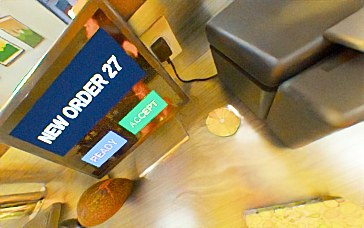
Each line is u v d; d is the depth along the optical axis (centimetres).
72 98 15.4
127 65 15.1
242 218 15.4
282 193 14.5
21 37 256.2
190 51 30.0
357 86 7.3
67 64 13.7
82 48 13.3
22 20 285.8
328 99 7.8
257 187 15.9
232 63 15.5
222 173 18.6
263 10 12.1
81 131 17.6
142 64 15.5
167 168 23.8
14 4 265.7
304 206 12.0
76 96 15.4
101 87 15.6
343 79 7.8
